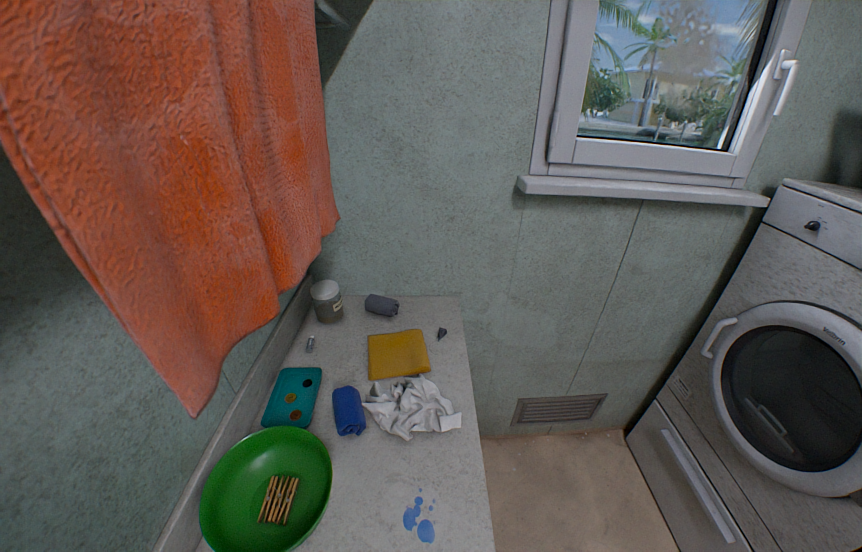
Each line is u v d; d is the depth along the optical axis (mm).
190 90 155
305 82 326
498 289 930
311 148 361
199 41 152
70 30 87
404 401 572
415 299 915
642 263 884
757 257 757
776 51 545
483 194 772
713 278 919
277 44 256
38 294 215
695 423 957
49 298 225
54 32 81
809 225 592
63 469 222
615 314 993
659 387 1232
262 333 630
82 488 237
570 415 1309
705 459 891
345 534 399
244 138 217
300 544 357
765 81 582
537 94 645
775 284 703
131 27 118
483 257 870
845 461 473
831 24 513
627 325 1022
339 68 615
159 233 148
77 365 248
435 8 558
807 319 587
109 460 270
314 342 751
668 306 979
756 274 761
